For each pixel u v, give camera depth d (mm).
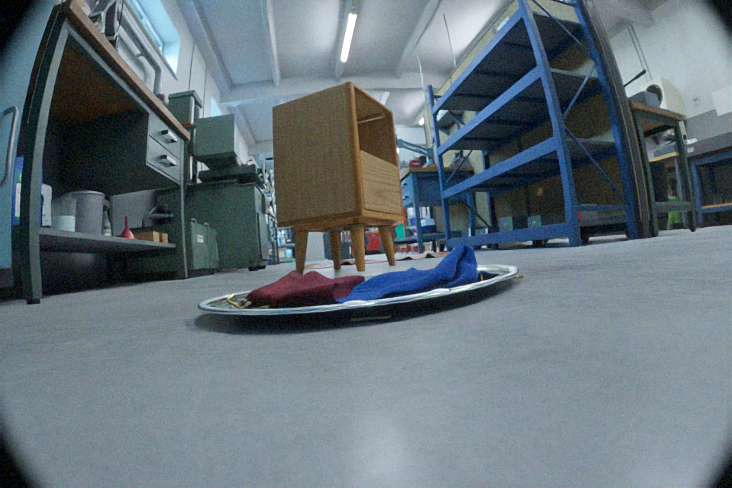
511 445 87
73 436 85
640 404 88
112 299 708
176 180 1827
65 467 65
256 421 118
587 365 135
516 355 169
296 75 5410
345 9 3790
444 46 4935
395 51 5017
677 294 224
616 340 158
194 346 243
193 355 216
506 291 403
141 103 1301
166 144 1650
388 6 3821
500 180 2769
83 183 1436
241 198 2798
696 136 3087
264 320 340
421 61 5407
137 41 1947
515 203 2997
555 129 1618
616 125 1667
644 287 284
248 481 79
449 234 3294
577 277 441
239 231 2789
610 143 1709
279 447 99
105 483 64
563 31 1825
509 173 2485
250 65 4801
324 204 1256
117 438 92
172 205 2703
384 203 1367
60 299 755
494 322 252
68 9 600
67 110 1169
